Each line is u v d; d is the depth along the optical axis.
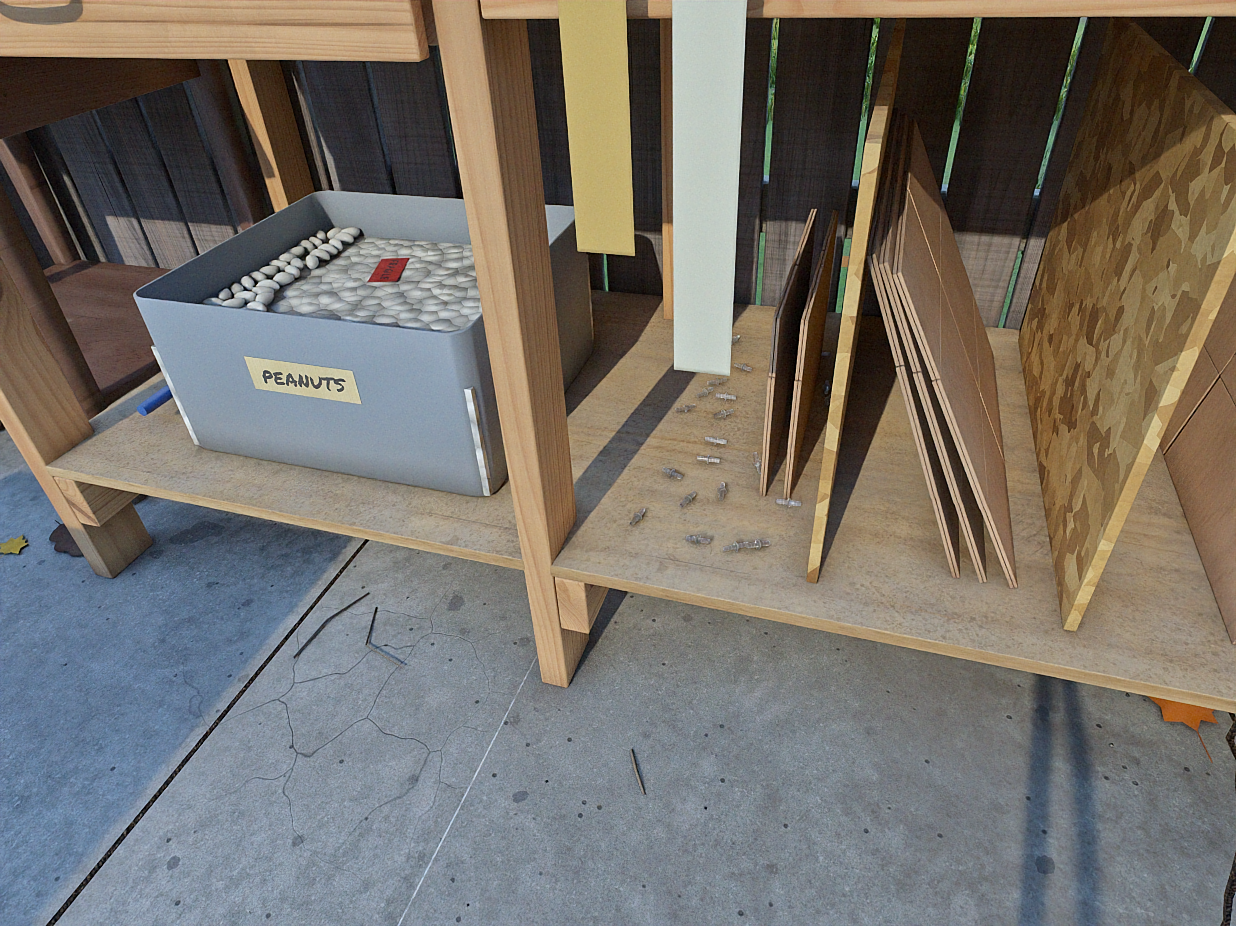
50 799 0.973
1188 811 0.894
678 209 0.593
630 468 1.074
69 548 1.342
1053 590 0.864
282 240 1.267
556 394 0.863
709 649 1.110
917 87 1.175
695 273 0.619
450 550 0.971
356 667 1.114
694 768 0.965
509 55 0.647
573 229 1.161
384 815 0.936
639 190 1.398
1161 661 0.783
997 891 0.836
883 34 1.149
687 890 0.851
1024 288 1.294
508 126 0.663
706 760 0.973
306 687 1.090
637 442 1.121
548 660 1.043
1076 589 0.796
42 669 1.137
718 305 0.629
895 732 0.992
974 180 1.224
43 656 1.157
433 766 0.984
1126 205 0.828
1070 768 0.942
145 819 0.946
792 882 0.853
